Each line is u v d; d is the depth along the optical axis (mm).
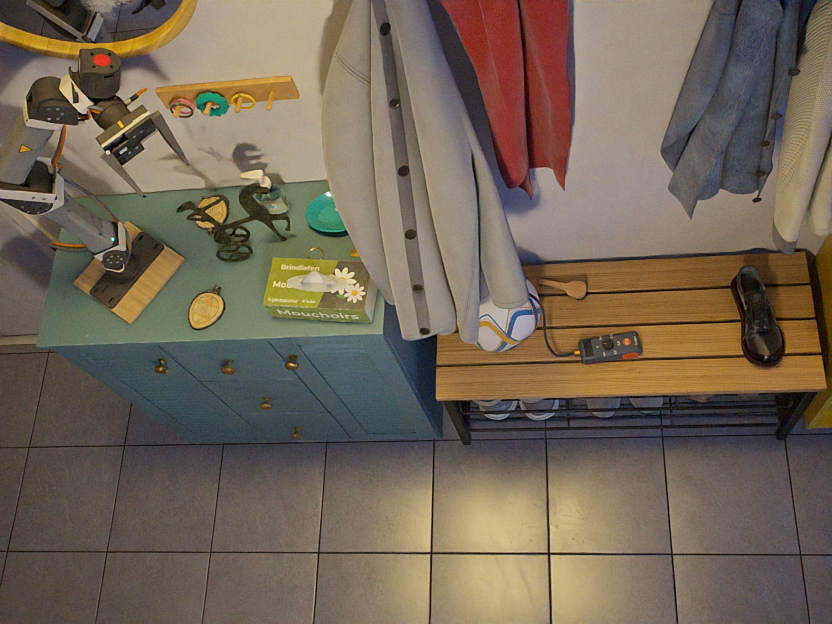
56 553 2847
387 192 1667
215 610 2689
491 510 2670
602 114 1871
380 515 2720
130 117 1579
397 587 2626
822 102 1481
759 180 1757
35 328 3127
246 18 1643
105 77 1543
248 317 2016
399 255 1759
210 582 2726
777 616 2426
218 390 2366
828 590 2431
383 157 1620
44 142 1645
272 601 2671
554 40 1522
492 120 1724
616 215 2244
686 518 2567
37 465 2982
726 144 1636
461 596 2586
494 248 1766
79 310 2100
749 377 2235
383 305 1972
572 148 1986
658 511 2588
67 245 2173
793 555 2482
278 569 2707
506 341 2213
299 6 1611
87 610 2756
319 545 2716
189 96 1836
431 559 2644
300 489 2795
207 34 1686
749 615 2439
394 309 2131
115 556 2810
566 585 2550
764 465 2589
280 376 2251
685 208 1870
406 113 1594
